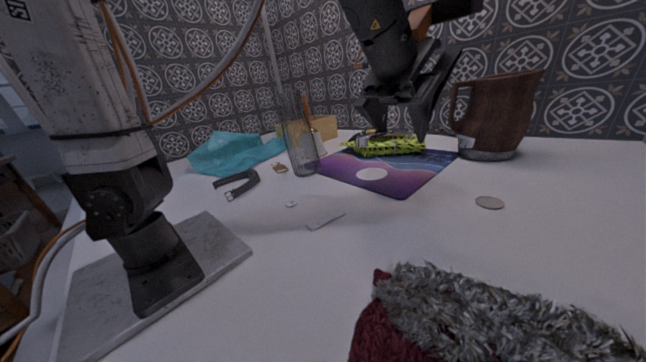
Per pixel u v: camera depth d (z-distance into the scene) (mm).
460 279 180
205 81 277
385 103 276
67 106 191
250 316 219
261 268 277
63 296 282
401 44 232
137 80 235
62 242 242
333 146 773
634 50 420
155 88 824
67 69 181
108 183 216
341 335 190
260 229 359
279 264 279
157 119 254
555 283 206
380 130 344
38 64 176
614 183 337
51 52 174
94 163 206
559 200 318
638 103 441
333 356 176
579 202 307
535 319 154
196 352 194
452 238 278
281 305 225
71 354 196
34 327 247
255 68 1090
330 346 183
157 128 855
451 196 368
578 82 483
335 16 813
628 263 214
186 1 835
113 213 222
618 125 470
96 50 194
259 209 422
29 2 160
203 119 968
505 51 542
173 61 846
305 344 188
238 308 229
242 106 1084
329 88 977
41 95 185
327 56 912
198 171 701
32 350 222
